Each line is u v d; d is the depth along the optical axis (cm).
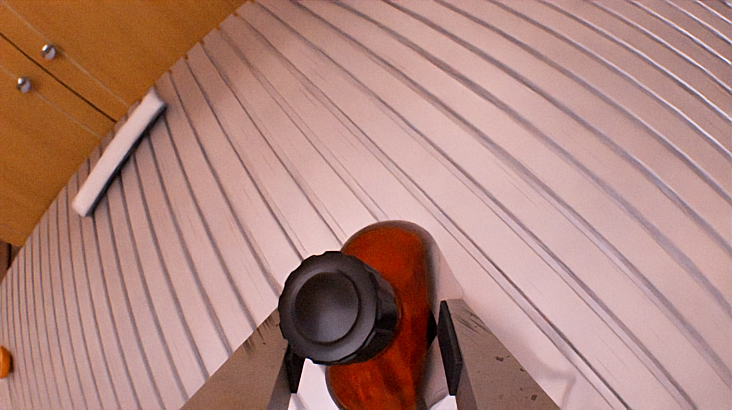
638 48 31.9
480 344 10.1
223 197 41.2
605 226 26.7
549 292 26.3
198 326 35.0
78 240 49.2
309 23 50.1
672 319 22.8
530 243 29.5
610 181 28.0
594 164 29.1
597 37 34.1
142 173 49.1
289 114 44.8
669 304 22.5
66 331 42.2
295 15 52.4
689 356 20.2
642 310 23.1
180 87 55.1
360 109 39.8
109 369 37.4
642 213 26.0
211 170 44.1
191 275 38.0
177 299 38.5
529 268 27.6
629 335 23.2
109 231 46.8
